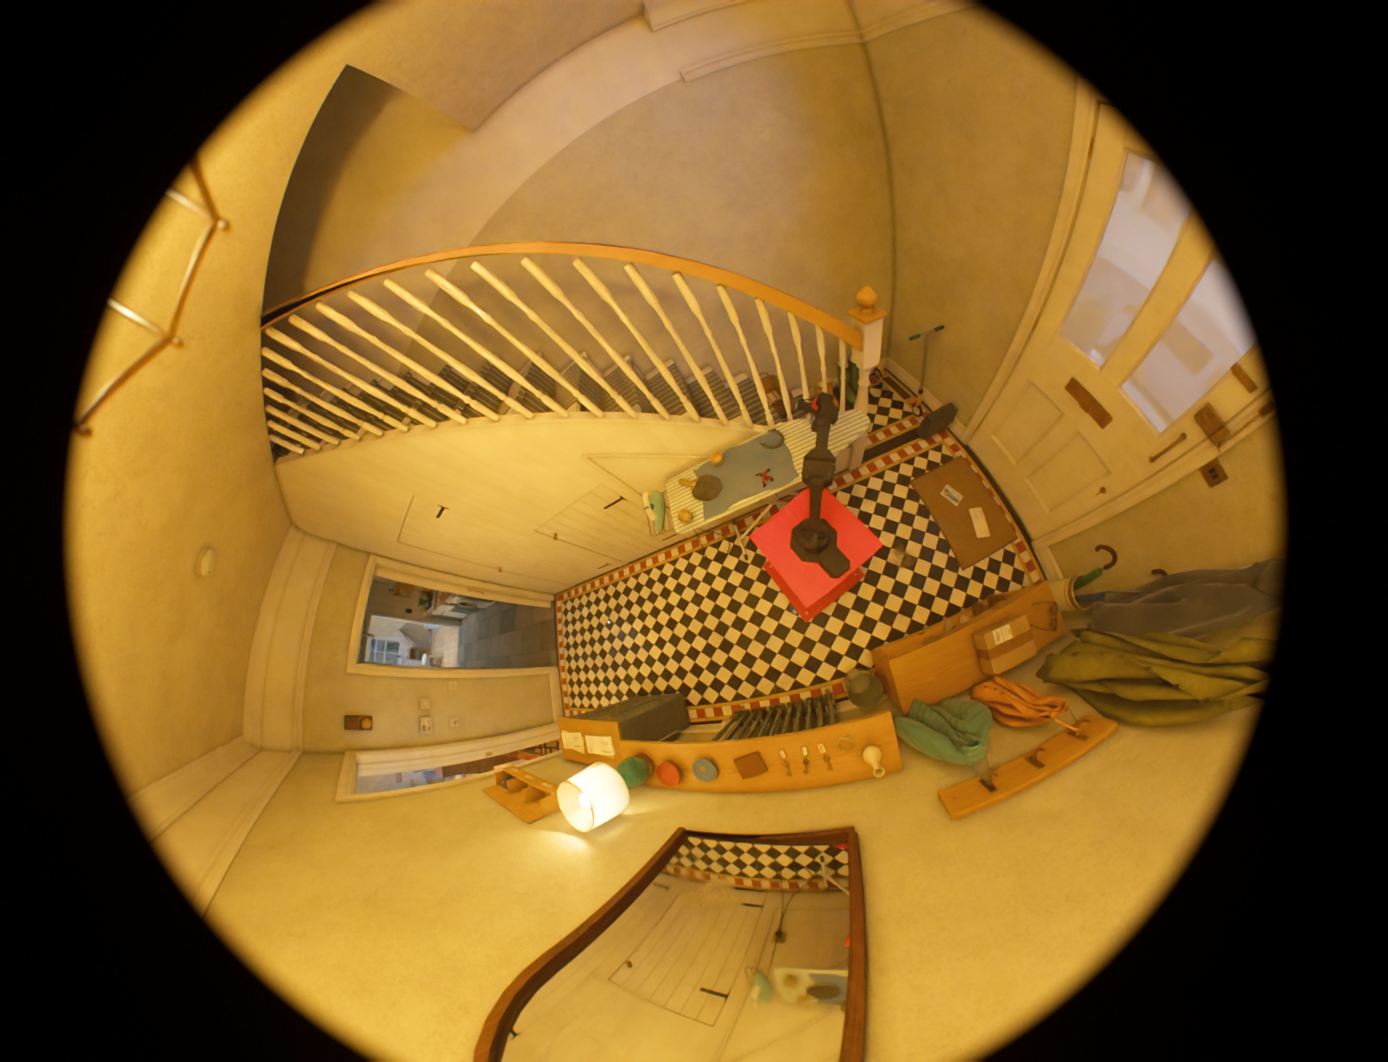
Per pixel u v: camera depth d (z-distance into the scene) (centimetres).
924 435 137.6
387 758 79.0
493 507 131.8
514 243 36.3
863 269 98.7
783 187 61.0
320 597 85.4
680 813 62.4
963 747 30.9
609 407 128.6
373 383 87.5
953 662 71.2
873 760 48.1
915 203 43.5
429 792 57.7
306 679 57.7
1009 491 92.7
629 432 110.0
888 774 47.9
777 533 108.8
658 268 101.5
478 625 411.7
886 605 130.3
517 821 54.2
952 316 77.9
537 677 232.2
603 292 56.6
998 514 98.9
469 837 38.4
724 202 70.7
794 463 106.3
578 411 105.8
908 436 149.4
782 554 104.6
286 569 65.1
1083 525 40.5
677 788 80.3
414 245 47.9
